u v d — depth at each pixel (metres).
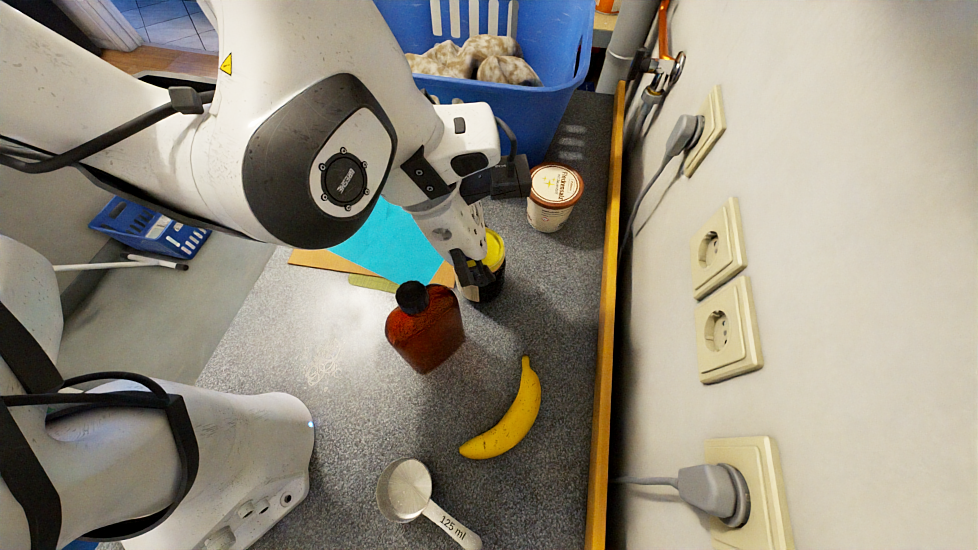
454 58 0.684
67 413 0.268
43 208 1.376
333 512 0.436
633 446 0.478
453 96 0.527
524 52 0.733
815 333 0.226
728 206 0.341
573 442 0.472
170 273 1.611
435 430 0.480
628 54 0.784
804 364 0.230
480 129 0.298
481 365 0.521
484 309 0.564
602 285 0.573
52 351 0.224
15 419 0.190
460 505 0.439
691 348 0.374
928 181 0.178
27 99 0.178
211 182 0.190
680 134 0.433
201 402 0.324
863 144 0.217
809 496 0.209
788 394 0.238
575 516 0.434
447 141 0.293
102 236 1.577
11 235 1.306
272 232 0.197
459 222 0.351
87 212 1.509
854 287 0.205
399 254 0.607
